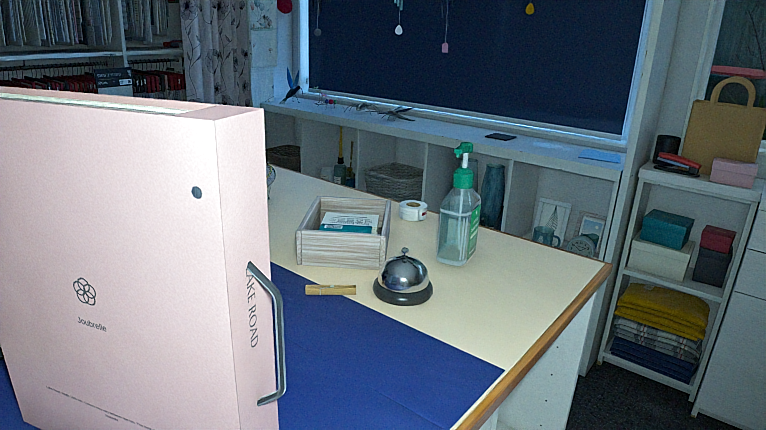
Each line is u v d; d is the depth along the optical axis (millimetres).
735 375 1607
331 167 2821
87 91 2449
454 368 569
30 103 317
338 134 2871
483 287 755
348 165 2914
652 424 1715
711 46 1744
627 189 1693
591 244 1909
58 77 2470
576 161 1784
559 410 967
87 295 359
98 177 316
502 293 740
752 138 1577
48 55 2232
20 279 384
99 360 379
